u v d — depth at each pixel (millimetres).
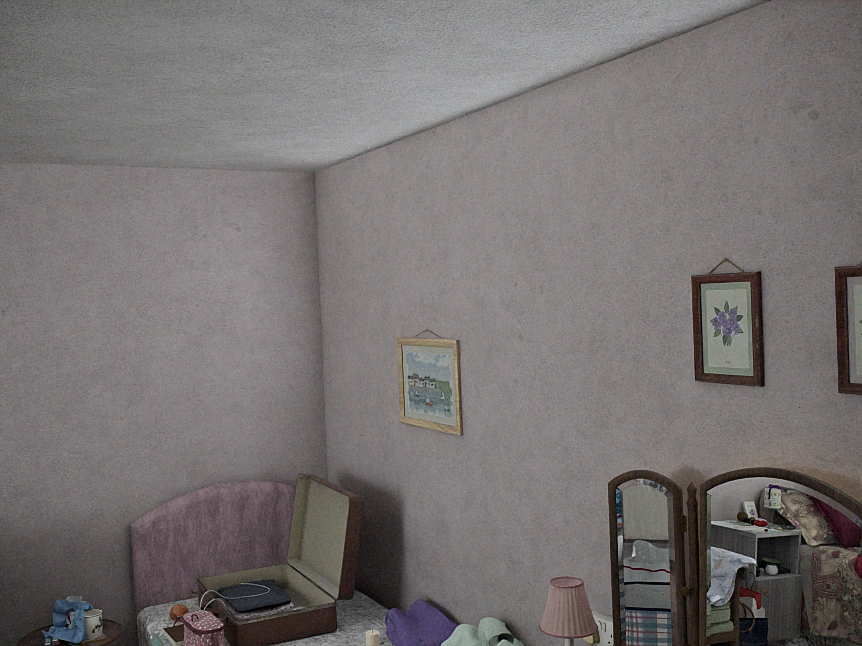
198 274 4084
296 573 3929
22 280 3738
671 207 2302
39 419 3770
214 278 4119
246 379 4192
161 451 4008
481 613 3203
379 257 3778
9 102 2668
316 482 4031
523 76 2608
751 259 2088
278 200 4263
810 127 1934
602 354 2563
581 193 2610
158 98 2695
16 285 3727
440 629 3305
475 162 3096
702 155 2203
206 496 4031
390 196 3663
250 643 3357
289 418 4292
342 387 4179
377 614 3697
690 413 2278
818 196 1925
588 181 2581
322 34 2121
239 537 4100
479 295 3114
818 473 1958
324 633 3489
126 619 3939
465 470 3252
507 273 2959
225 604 3781
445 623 3318
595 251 2569
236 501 4093
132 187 3946
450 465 3344
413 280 3526
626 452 2495
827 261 1913
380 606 3785
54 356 3797
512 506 2999
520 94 2840
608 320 2534
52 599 3796
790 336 2004
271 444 4250
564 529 2757
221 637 3212
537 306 2823
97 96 2639
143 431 3971
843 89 1861
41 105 2723
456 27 2109
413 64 2425
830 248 1906
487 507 3135
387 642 3380
